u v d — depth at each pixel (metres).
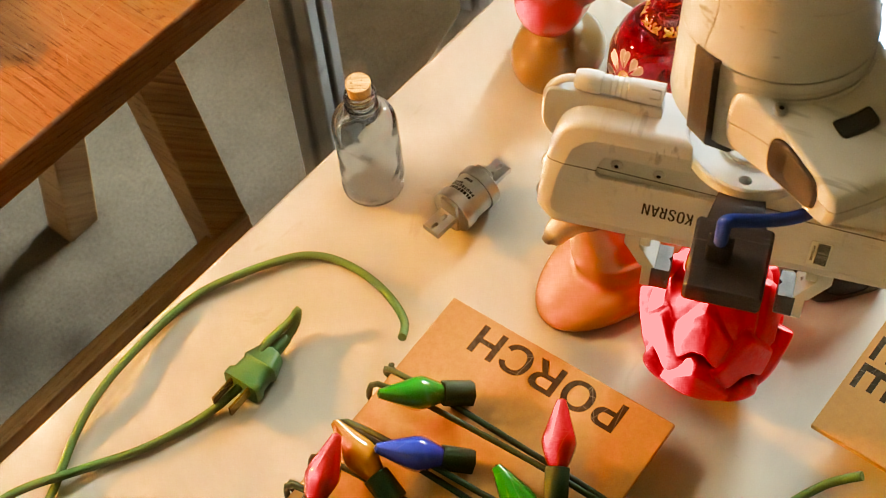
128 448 0.951
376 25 2.120
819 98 0.723
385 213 1.040
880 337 0.947
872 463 0.903
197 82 2.075
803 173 0.715
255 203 1.964
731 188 0.786
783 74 0.712
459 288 1.006
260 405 0.964
